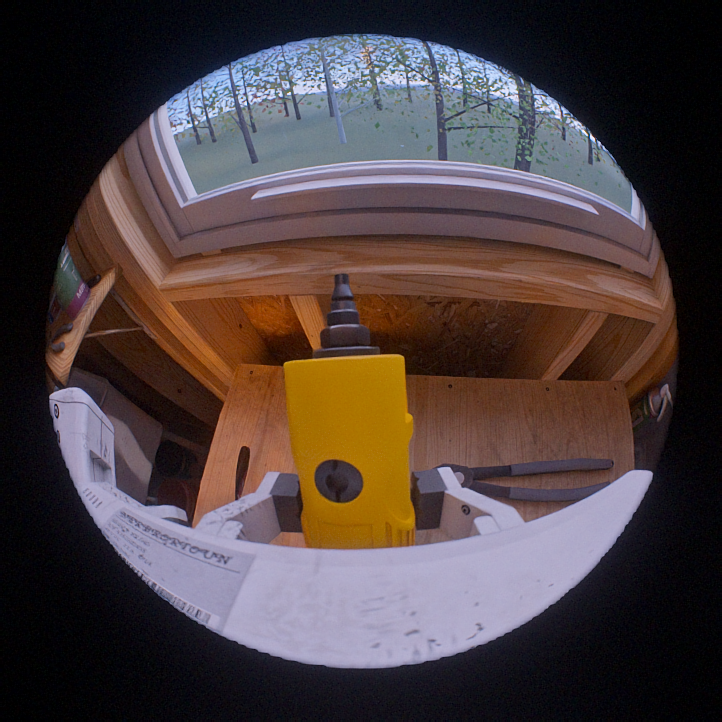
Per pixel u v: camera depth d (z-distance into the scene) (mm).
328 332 81
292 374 73
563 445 352
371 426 67
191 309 435
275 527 78
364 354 78
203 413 1139
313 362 69
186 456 1161
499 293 282
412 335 606
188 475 1162
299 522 80
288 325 637
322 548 68
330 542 67
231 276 319
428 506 80
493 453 371
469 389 436
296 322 623
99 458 76
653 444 688
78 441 62
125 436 636
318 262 307
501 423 395
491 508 64
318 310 356
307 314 365
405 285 297
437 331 581
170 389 931
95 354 805
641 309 229
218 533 55
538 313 442
